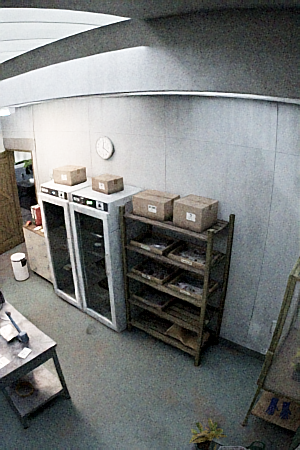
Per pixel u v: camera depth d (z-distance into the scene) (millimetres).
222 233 3226
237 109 2646
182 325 3343
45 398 2748
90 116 3888
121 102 3486
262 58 531
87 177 4304
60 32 786
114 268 3625
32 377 3000
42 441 2444
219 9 530
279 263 2889
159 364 3489
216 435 2195
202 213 2819
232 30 543
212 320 3710
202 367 3402
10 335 2642
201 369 3374
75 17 631
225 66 590
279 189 2655
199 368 3392
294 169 2495
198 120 2952
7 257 5965
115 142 3765
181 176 3322
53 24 711
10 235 6210
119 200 3407
